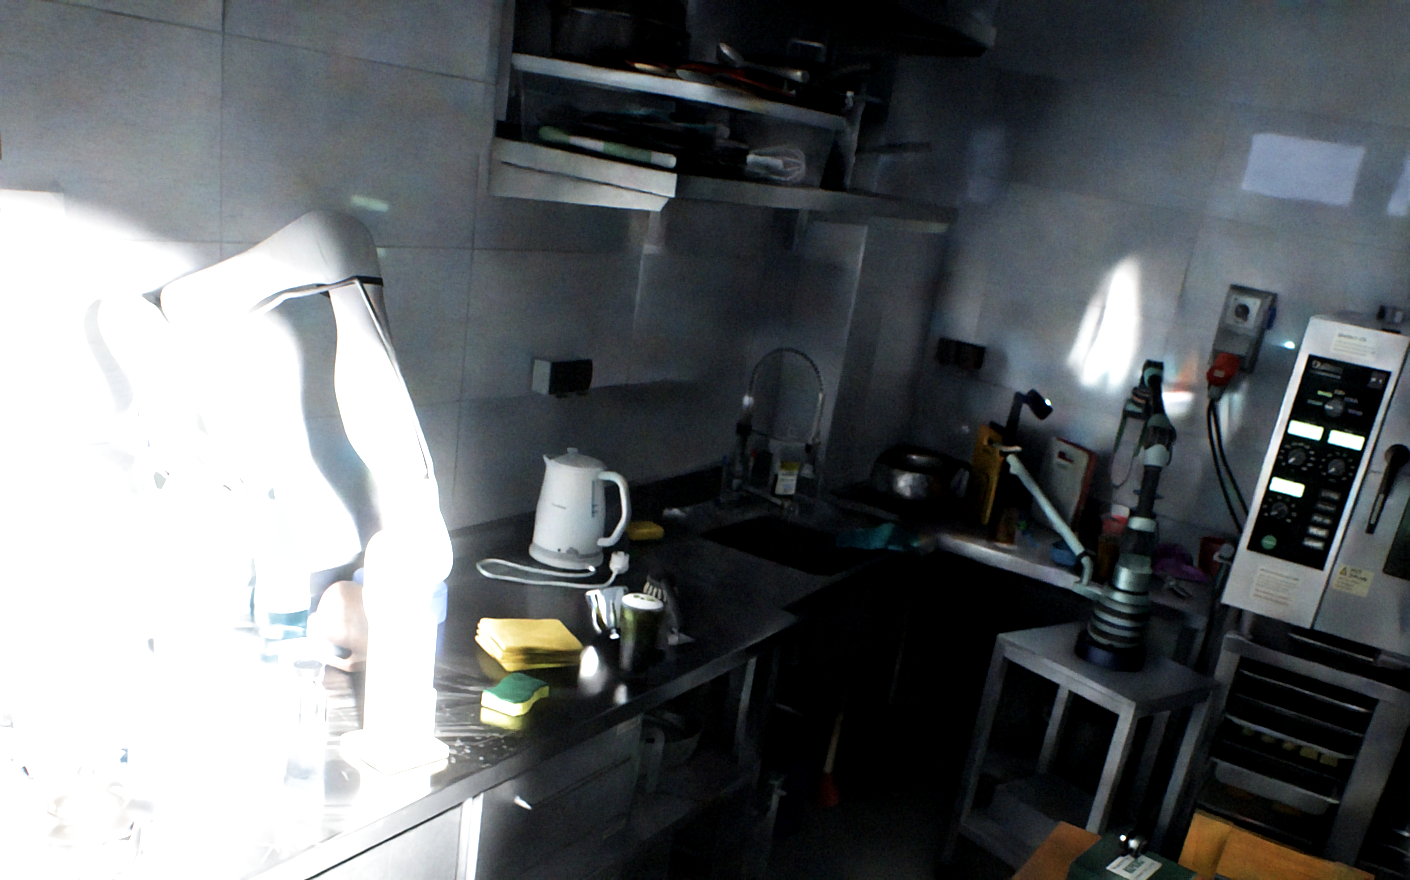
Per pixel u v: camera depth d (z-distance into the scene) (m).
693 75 2.284
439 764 1.942
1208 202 3.771
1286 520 3.141
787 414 3.914
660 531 3.247
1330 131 3.576
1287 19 3.563
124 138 1.896
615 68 2.417
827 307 3.763
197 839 1.654
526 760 2.044
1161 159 3.804
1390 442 2.990
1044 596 4.317
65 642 2.041
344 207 2.283
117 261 1.948
